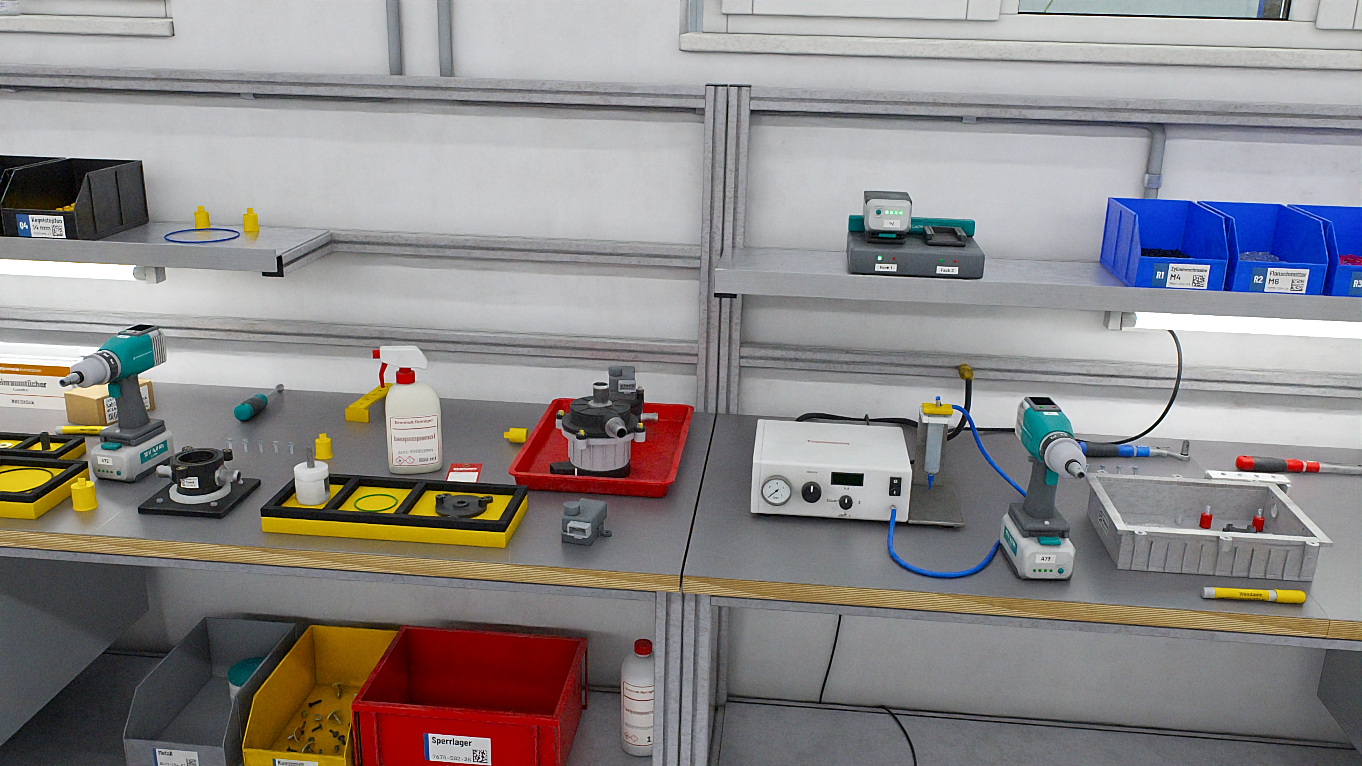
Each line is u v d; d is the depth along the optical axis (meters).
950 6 2.255
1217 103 2.098
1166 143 2.192
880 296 2.006
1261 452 2.229
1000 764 2.381
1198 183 2.208
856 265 2.040
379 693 2.337
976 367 2.301
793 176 2.279
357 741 2.255
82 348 2.383
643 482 1.932
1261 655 2.486
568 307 2.406
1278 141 2.171
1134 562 1.740
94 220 2.176
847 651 2.582
